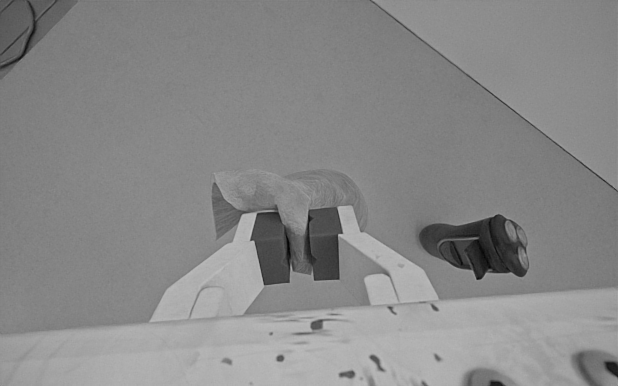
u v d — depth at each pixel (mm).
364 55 450
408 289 57
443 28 412
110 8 442
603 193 443
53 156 419
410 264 64
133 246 411
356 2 457
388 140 439
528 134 447
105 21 440
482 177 438
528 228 434
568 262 431
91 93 429
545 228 435
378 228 426
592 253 434
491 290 423
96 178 418
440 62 453
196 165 425
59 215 411
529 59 365
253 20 449
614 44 293
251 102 436
